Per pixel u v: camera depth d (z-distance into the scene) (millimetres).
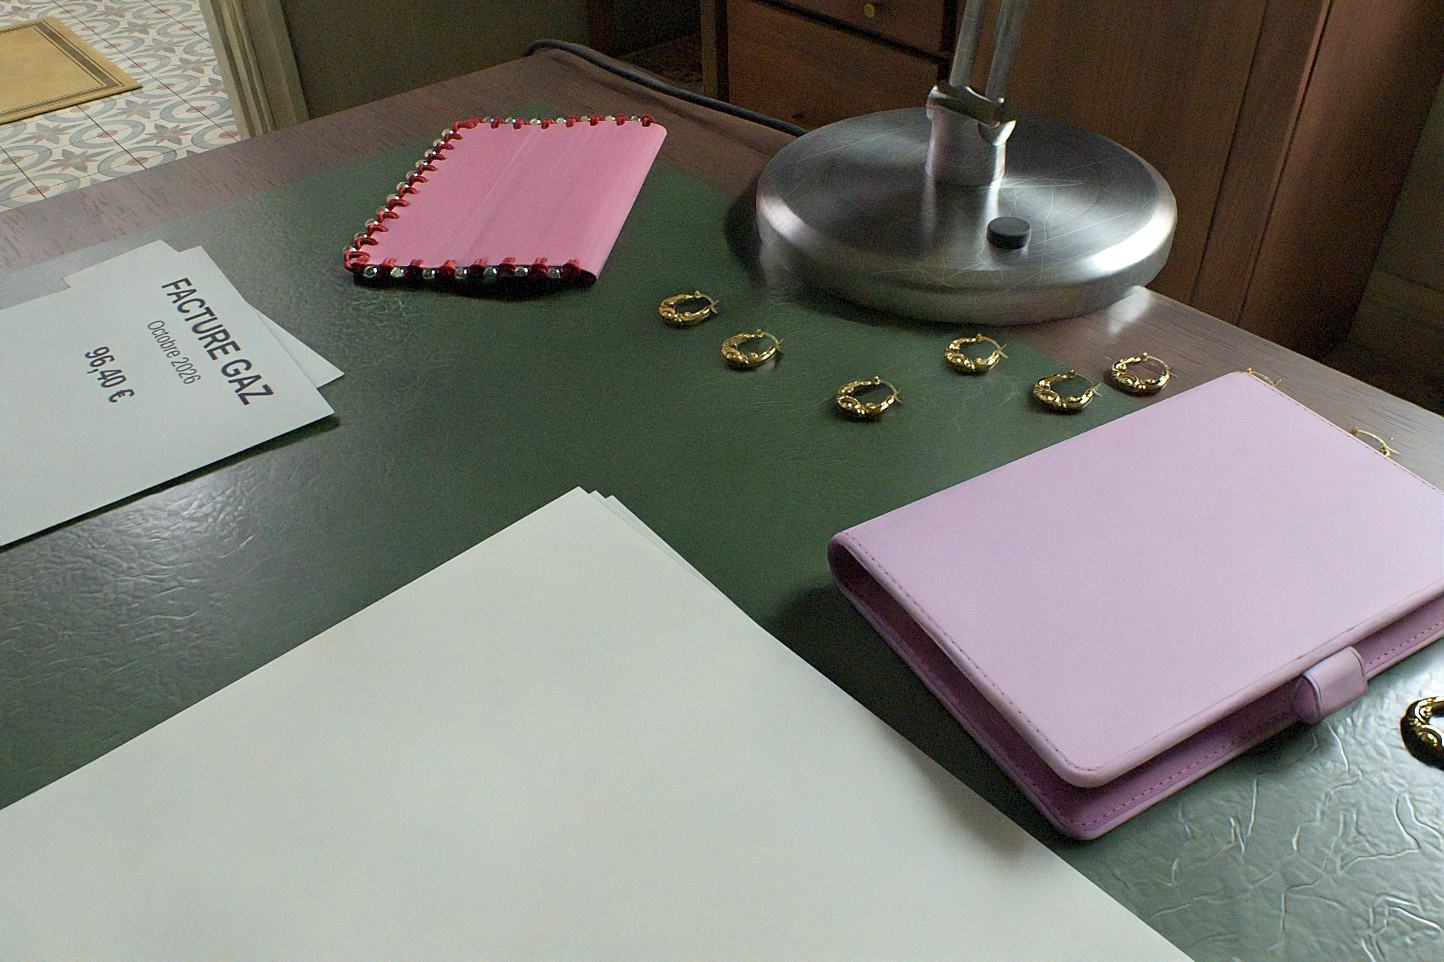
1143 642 270
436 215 485
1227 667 263
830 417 376
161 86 2776
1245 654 266
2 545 336
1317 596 280
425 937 236
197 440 372
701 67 2316
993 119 440
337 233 486
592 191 490
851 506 342
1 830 258
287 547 334
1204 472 317
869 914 237
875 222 441
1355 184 1502
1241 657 265
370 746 274
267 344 414
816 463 358
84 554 334
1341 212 1516
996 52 436
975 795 257
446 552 331
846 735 271
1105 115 1459
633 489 350
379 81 2178
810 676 285
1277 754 269
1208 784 263
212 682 295
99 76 2824
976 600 282
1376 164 1518
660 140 540
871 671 292
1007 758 265
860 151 491
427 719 279
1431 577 284
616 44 2377
